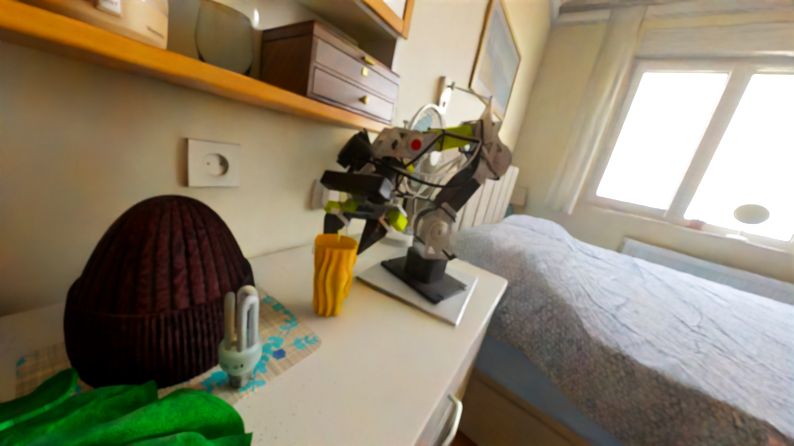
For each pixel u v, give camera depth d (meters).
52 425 0.177
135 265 0.246
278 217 0.580
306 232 0.662
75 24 0.197
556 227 1.689
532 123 2.440
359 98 0.460
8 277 0.297
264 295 0.424
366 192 0.385
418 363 0.351
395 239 0.747
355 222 0.817
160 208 0.263
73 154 0.311
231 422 0.223
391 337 0.390
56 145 0.298
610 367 0.647
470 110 1.316
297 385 0.286
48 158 0.296
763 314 1.158
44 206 0.304
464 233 1.040
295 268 0.531
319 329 0.377
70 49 0.217
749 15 1.634
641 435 0.615
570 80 2.234
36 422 0.178
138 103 0.344
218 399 0.227
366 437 0.248
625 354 0.649
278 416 0.251
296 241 0.644
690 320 0.942
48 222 0.310
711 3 1.696
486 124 0.477
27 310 0.317
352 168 0.422
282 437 0.234
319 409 0.265
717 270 1.746
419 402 0.295
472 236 1.006
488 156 0.501
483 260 0.888
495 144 0.498
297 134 0.556
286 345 0.335
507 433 0.853
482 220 1.693
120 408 0.213
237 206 0.497
